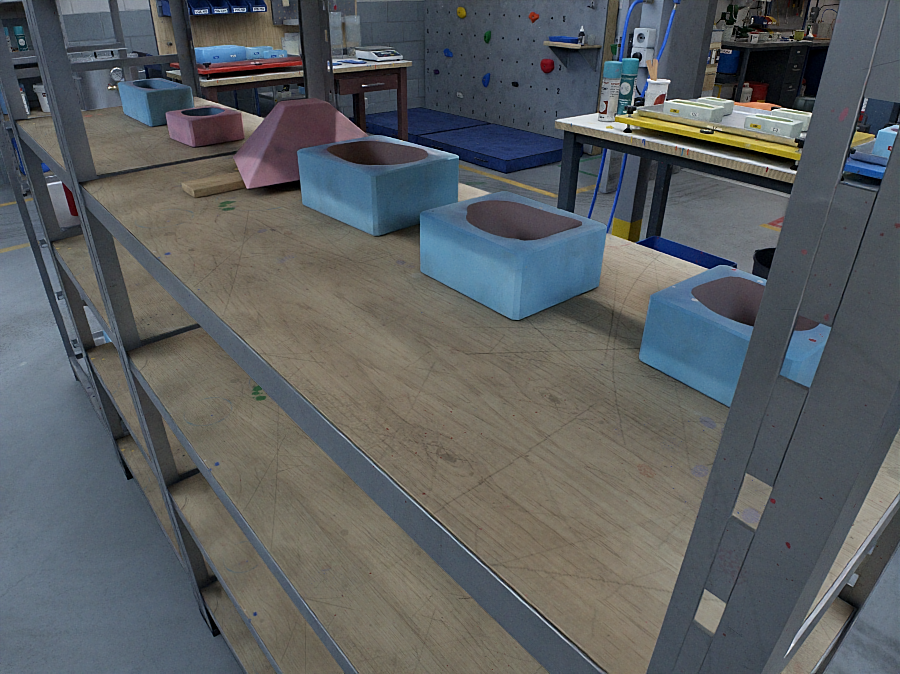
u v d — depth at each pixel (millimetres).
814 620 291
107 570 1595
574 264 554
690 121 1948
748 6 6826
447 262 581
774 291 148
